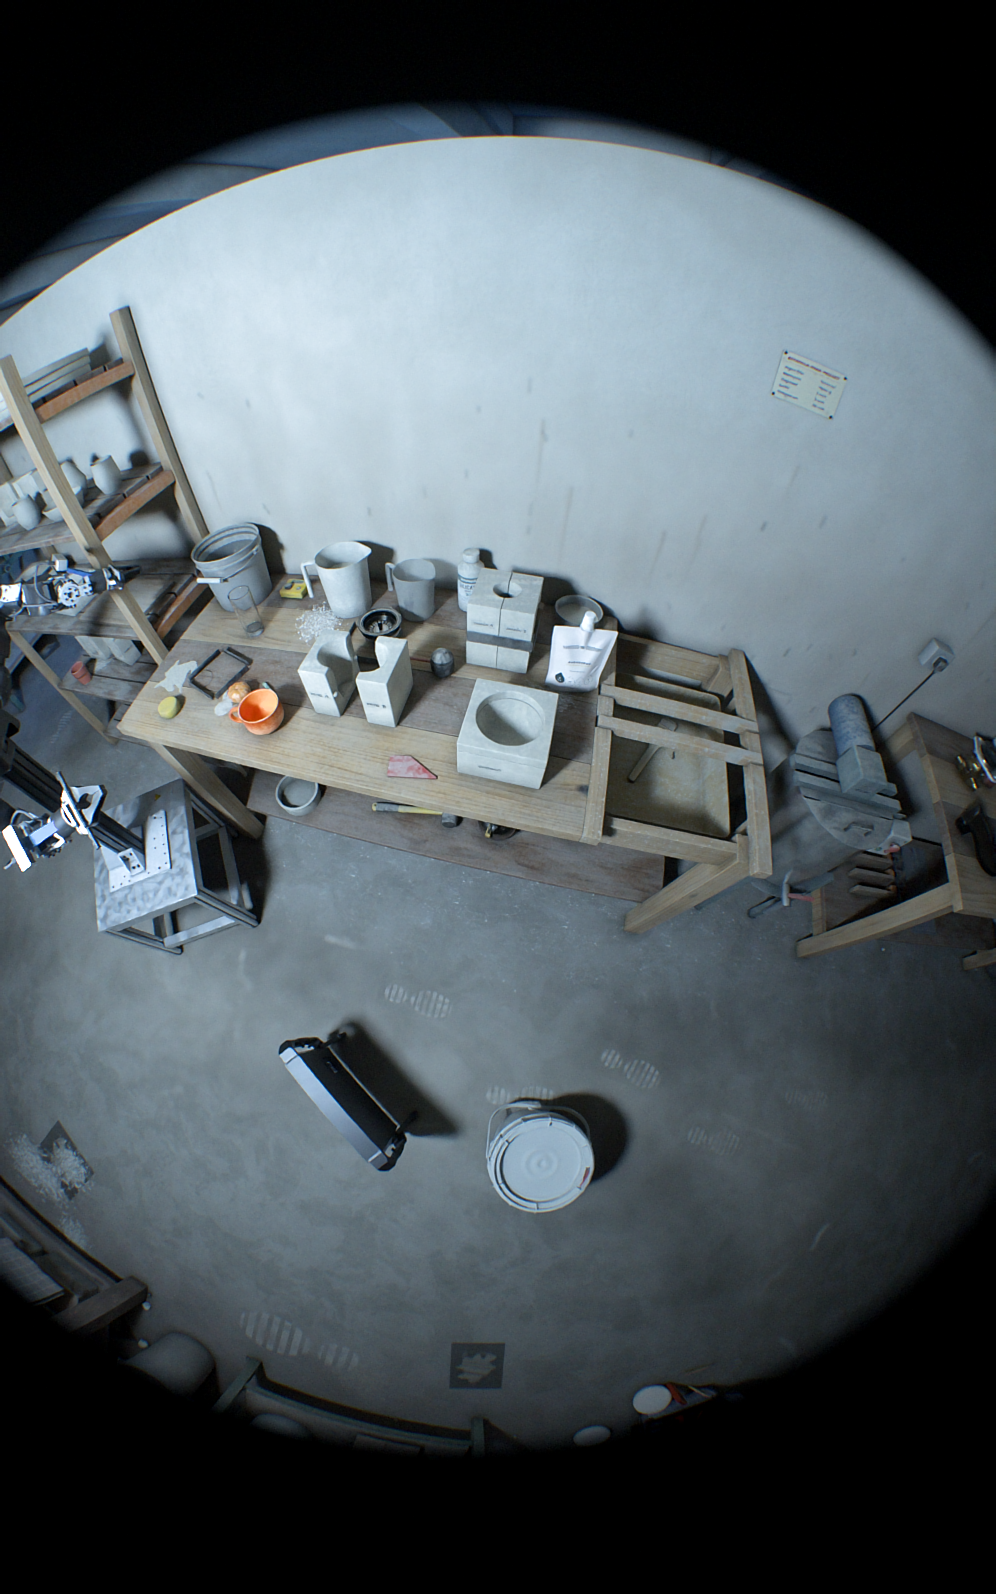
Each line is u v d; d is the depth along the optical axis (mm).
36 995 1344
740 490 767
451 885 1674
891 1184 885
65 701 2199
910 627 840
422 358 692
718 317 471
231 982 1467
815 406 537
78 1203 900
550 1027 1409
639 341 568
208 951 1521
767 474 710
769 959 1484
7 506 889
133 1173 1034
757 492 755
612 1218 1041
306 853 1735
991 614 662
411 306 590
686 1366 613
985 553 558
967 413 347
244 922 1495
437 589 1247
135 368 665
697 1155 1134
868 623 898
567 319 566
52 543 792
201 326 616
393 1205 1087
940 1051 1151
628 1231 1008
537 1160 1001
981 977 1281
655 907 1306
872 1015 1309
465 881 1682
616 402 694
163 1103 1205
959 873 774
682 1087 1271
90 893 1608
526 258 470
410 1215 1069
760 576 930
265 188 324
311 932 1576
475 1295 900
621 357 607
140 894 1159
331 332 650
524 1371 693
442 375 722
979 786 865
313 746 971
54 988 1374
